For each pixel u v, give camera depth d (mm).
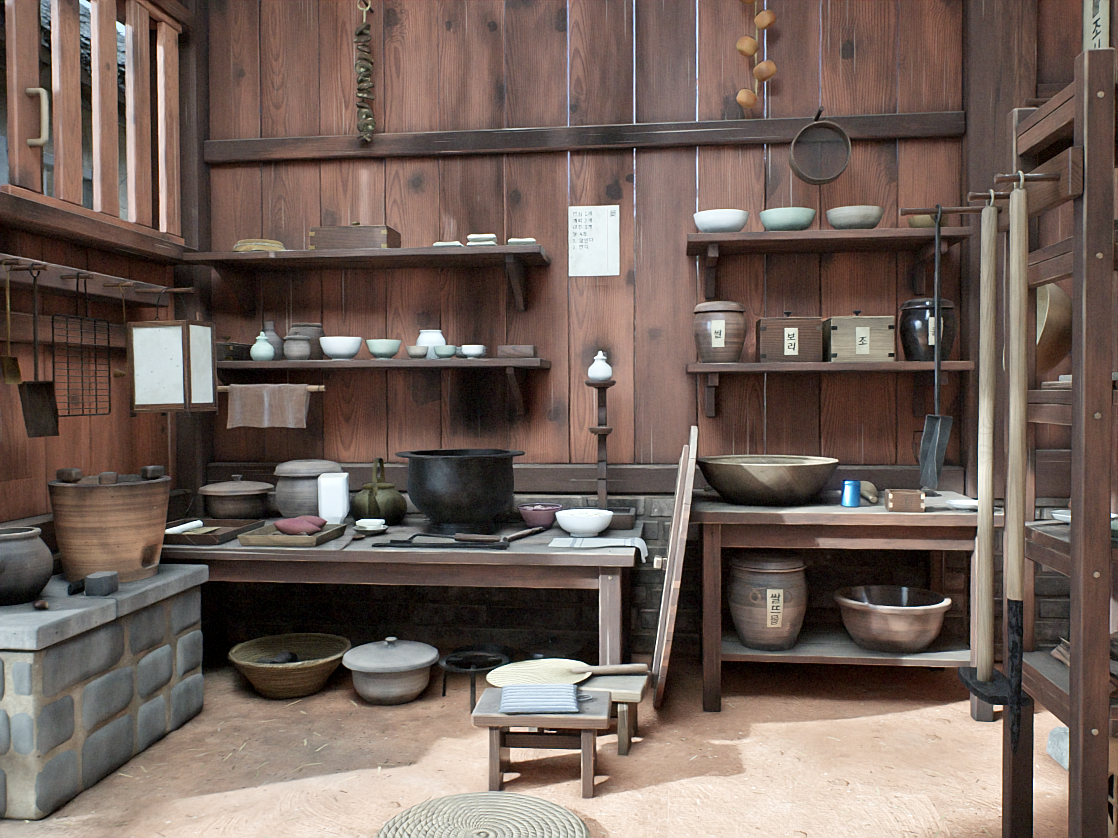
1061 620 2805
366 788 1956
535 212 3020
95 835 1753
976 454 2806
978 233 2789
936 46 2861
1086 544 1369
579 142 2955
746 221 2742
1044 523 1625
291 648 2736
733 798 1897
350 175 3089
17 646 1789
